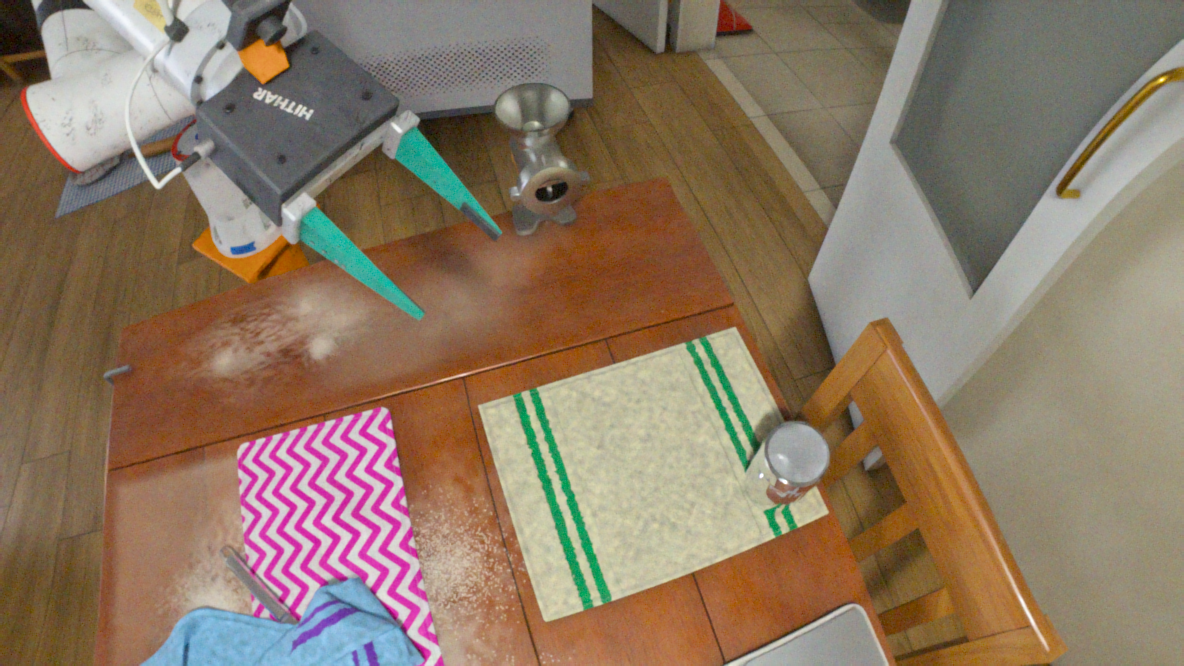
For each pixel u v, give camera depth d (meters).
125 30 0.319
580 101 2.003
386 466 0.688
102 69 0.383
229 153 0.325
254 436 0.712
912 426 0.570
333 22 1.630
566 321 0.792
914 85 1.039
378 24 1.665
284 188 0.325
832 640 0.560
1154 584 0.835
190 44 0.312
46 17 0.398
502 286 0.823
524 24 1.729
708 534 0.642
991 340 0.902
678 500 0.663
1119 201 0.604
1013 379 1.101
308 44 0.357
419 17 1.665
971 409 1.265
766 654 0.558
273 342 0.785
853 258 1.431
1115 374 0.830
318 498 0.666
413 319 0.799
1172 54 0.522
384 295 0.362
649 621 0.598
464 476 0.686
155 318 0.813
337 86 0.358
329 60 0.361
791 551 0.631
